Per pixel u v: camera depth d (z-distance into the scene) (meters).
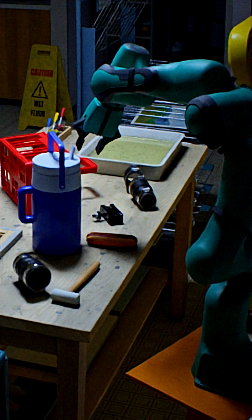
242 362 1.894
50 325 1.974
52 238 2.289
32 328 1.999
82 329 1.945
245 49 2.653
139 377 2.005
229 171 1.741
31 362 2.759
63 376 2.069
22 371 2.745
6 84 6.364
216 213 1.806
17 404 2.540
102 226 2.488
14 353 2.813
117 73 2.012
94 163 2.696
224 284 1.911
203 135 1.734
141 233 2.434
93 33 3.424
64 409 2.111
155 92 1.920
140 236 2.414
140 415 2.840
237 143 1.716
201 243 1.810
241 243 1.783
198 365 1.960
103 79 2.050
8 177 2.897
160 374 2.012
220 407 1.869
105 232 2.448
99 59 6.750
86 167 2.664
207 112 1.711
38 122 5.878
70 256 2.307
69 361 2.043
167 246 3.633
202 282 1.817
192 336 2.169
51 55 5.765
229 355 1.905
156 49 7.509
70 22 5.973
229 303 1.873
